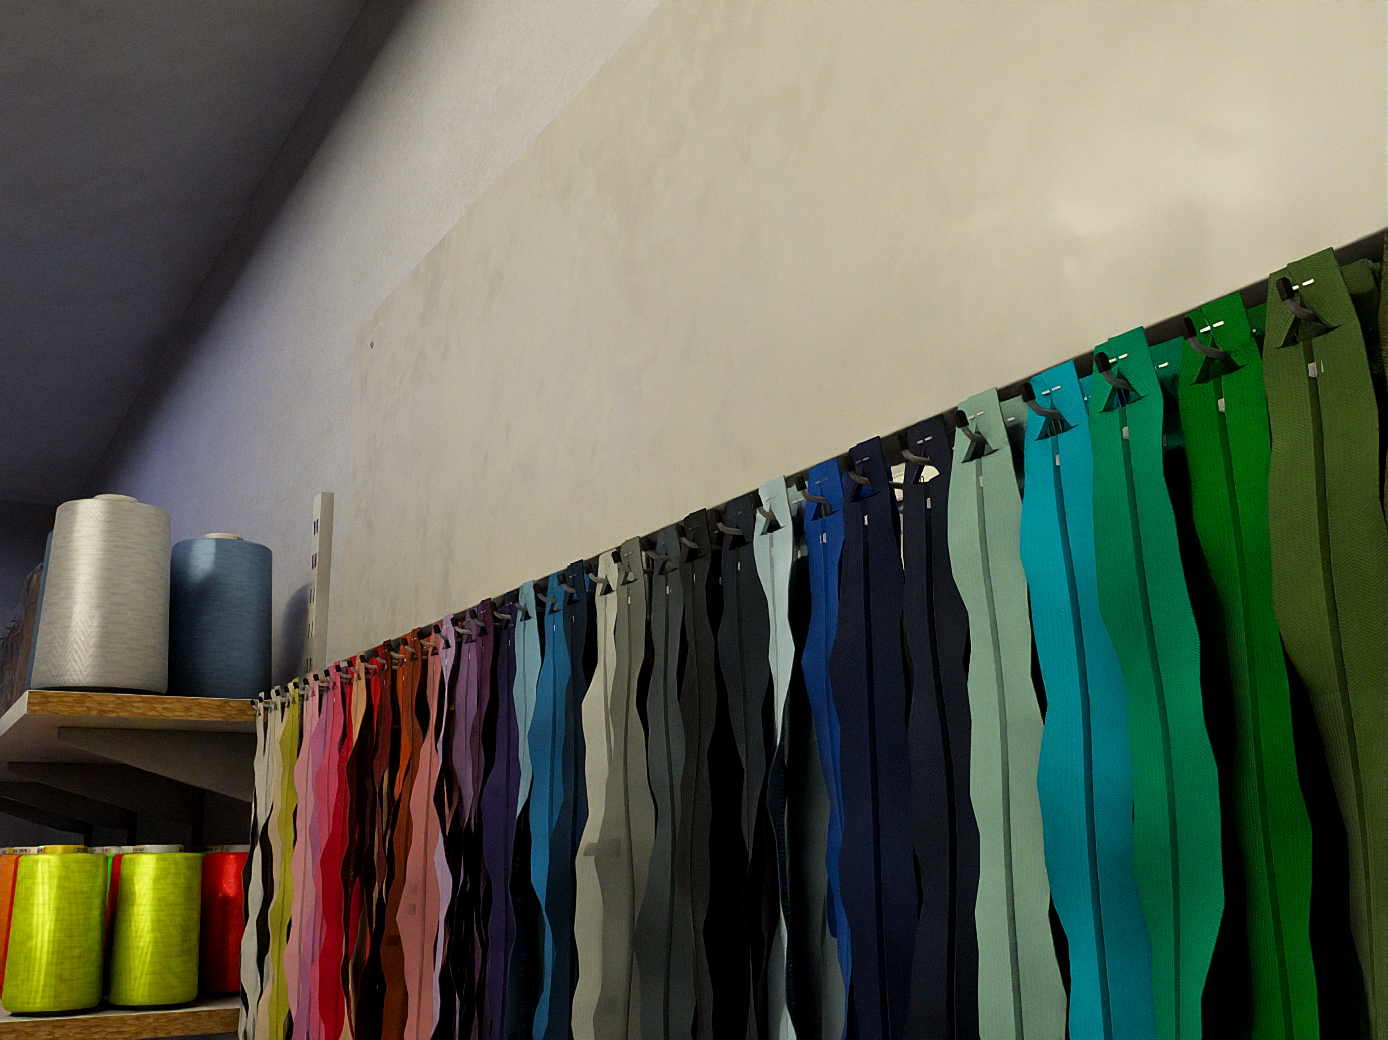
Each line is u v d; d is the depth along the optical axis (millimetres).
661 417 691
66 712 1035
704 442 651
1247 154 395
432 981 710
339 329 1326
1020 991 346
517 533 837
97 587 1074
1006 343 476
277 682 1389
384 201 1237
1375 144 359
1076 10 463
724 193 660
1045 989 342
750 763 469
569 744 588
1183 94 418
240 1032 1018
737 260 642
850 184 568
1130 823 326
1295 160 381
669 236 705
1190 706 308
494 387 898
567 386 796
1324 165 372
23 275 2010
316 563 1260
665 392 690
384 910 798
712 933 490
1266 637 295
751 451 613
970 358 491
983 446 405
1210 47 411
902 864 395
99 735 1140
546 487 807
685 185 695
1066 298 453
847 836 409
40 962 999
